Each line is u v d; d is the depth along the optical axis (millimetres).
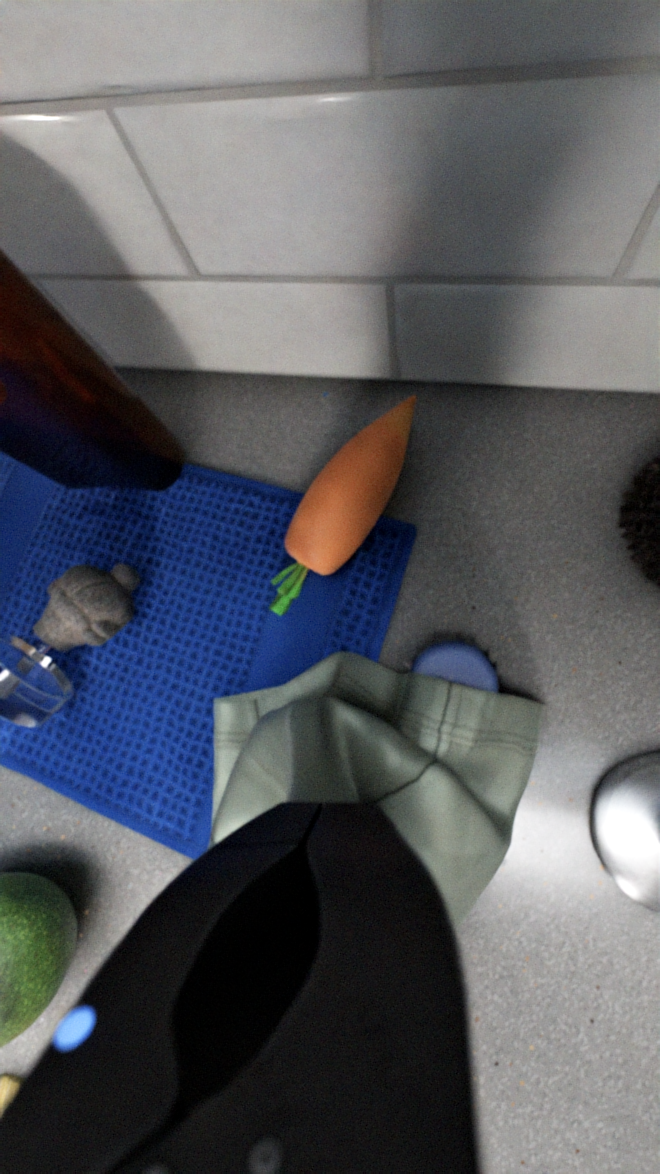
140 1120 60
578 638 253
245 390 319
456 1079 61
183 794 265
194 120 173
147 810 266
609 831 225
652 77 142
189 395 325
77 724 284
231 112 168
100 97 172
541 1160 209
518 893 232
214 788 255
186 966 80
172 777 268
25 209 222
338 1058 65
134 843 267
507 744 230
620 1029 215
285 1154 56
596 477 270
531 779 242
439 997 71
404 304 240
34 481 327
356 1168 54
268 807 230
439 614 267
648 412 273
